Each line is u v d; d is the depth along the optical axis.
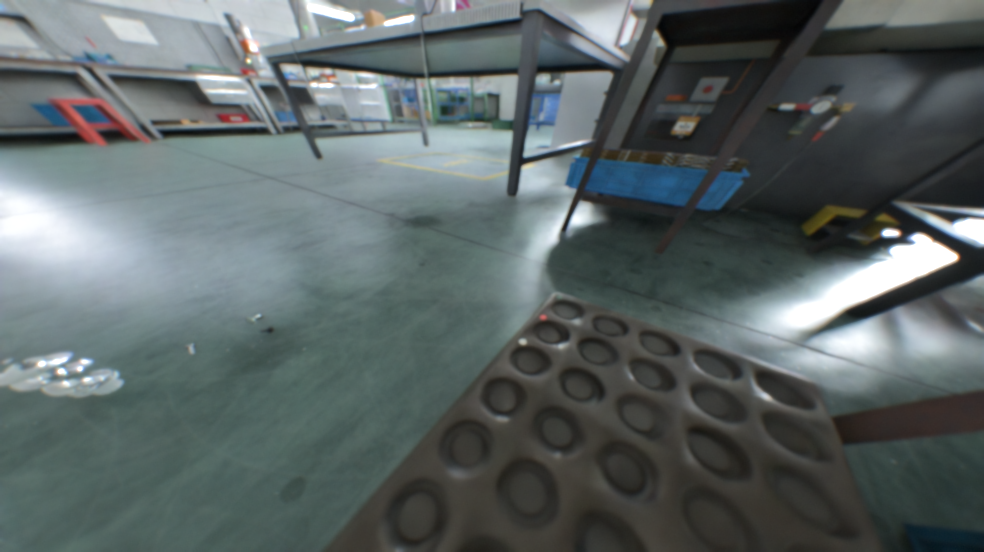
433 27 0.910
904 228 0.843
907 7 0.583
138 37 2.745
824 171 0.857
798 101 0.793
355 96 6.348
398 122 6.435
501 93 6.737
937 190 0.761
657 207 0.706
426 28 0.924
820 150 0.832
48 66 2.227
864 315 0.541
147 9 2.720
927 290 0.469
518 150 1.086
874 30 0.606
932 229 0.511
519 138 1.049
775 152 0.889
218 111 3.470
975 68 0.620
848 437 0.254
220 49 3.199
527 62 0.861
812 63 0.736
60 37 2.445
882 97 0.711
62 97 2.615
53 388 0.339
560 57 1.446
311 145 1.935
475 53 1.388
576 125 2.414
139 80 2.898
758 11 0.524
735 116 0.769
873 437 0.237
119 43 2.698
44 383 0.318
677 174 0.671
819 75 0.743
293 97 1.713
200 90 2.981
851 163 0.815
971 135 0.677
